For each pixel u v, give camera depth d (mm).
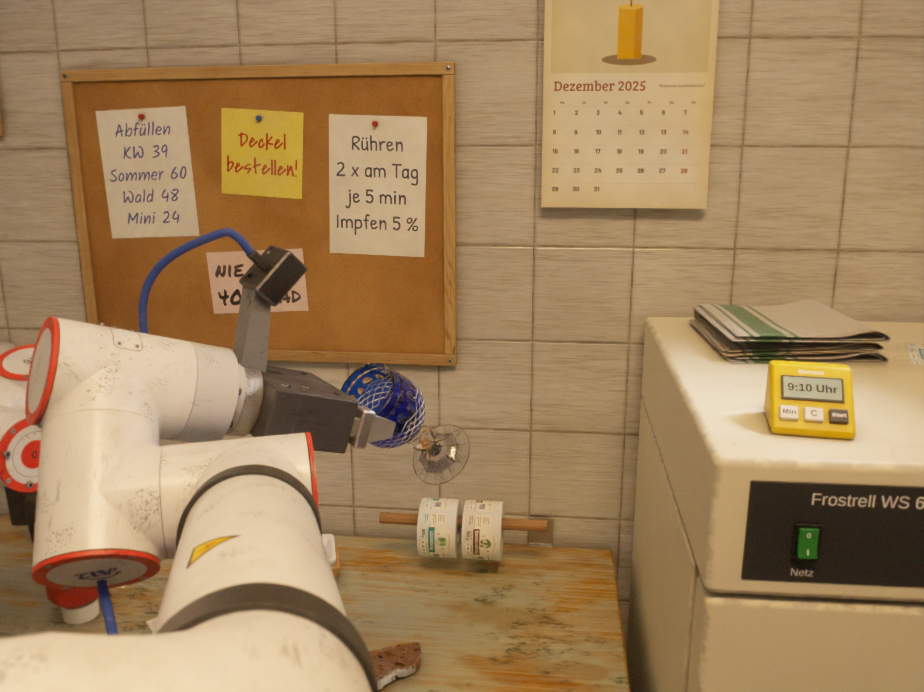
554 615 1141
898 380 879
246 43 1205
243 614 243
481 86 1181
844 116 1133
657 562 999
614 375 1264
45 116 1268
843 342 954
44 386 547
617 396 1271
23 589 1204
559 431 1296
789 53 1122
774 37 1119
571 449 1302
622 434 1286
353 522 1379
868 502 657
